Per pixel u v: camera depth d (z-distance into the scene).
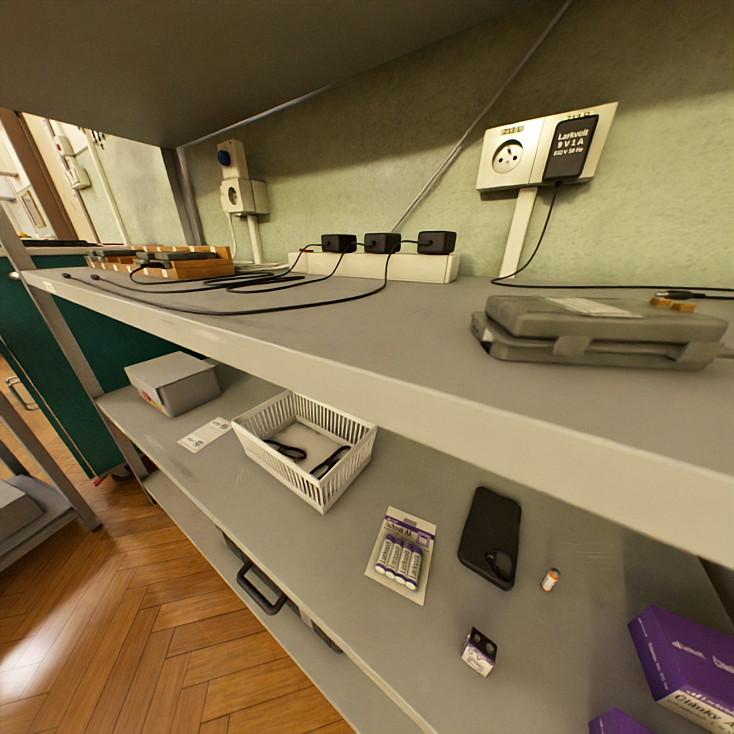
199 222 0.894
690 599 0.333
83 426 0.891
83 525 0.913
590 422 0.082
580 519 0.430
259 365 0.165
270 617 0.597
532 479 0.091
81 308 0.818
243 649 0.631
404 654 0.289
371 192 0.529
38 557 0.820
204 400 0.745
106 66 0.421
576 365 0.121
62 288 0.411
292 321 0.192
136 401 0.761
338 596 0.337
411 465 0.536
